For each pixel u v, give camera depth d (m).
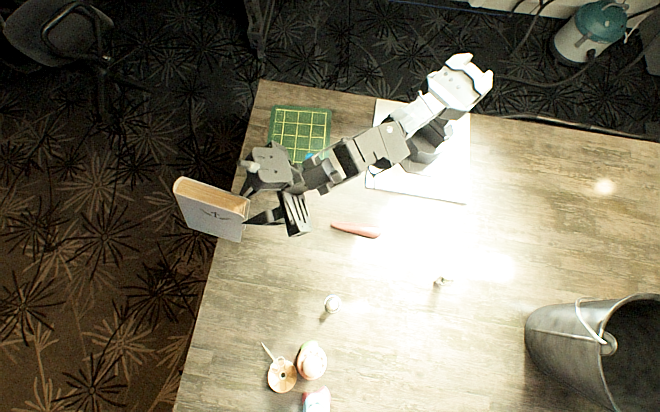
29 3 1.476
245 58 2.047
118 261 1.635
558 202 0.922
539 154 0.967
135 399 1.456
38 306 1.555
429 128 0.814
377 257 0.851
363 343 0.786
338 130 0.962
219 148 1.850
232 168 1.816
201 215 0.463
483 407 0.755
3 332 1.514
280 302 0.806
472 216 0.898
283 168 0.326
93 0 2.134
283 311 0.800
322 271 0.834
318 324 0.795
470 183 0.928
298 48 2.090
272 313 0.798
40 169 1.764
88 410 1.435
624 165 0.969
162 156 1.819
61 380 1.466
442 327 0.805
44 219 1.683
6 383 1.453
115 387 1.467
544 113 2.022
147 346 1.524
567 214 0.912
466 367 0.780
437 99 0.487
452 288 0.836
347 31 2.150
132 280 1.610
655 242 0.899
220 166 1.817
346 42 2.122
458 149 0.946
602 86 2.106
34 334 1.518
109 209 1.714
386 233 0.872
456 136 0.959
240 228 0.480
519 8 2.236
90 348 1.510
